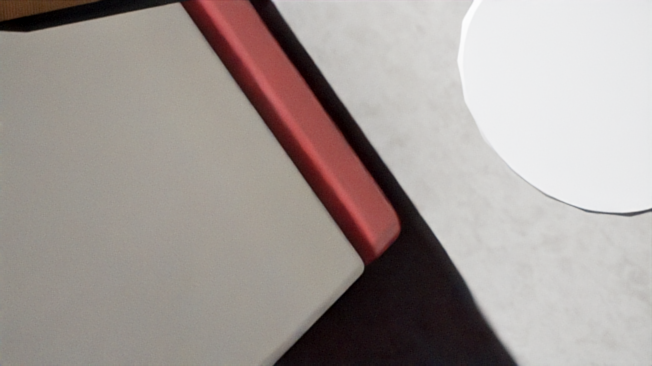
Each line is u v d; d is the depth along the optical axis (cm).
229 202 34.6
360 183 37.6
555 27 25.3
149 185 33.2
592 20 24.9
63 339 30.5
